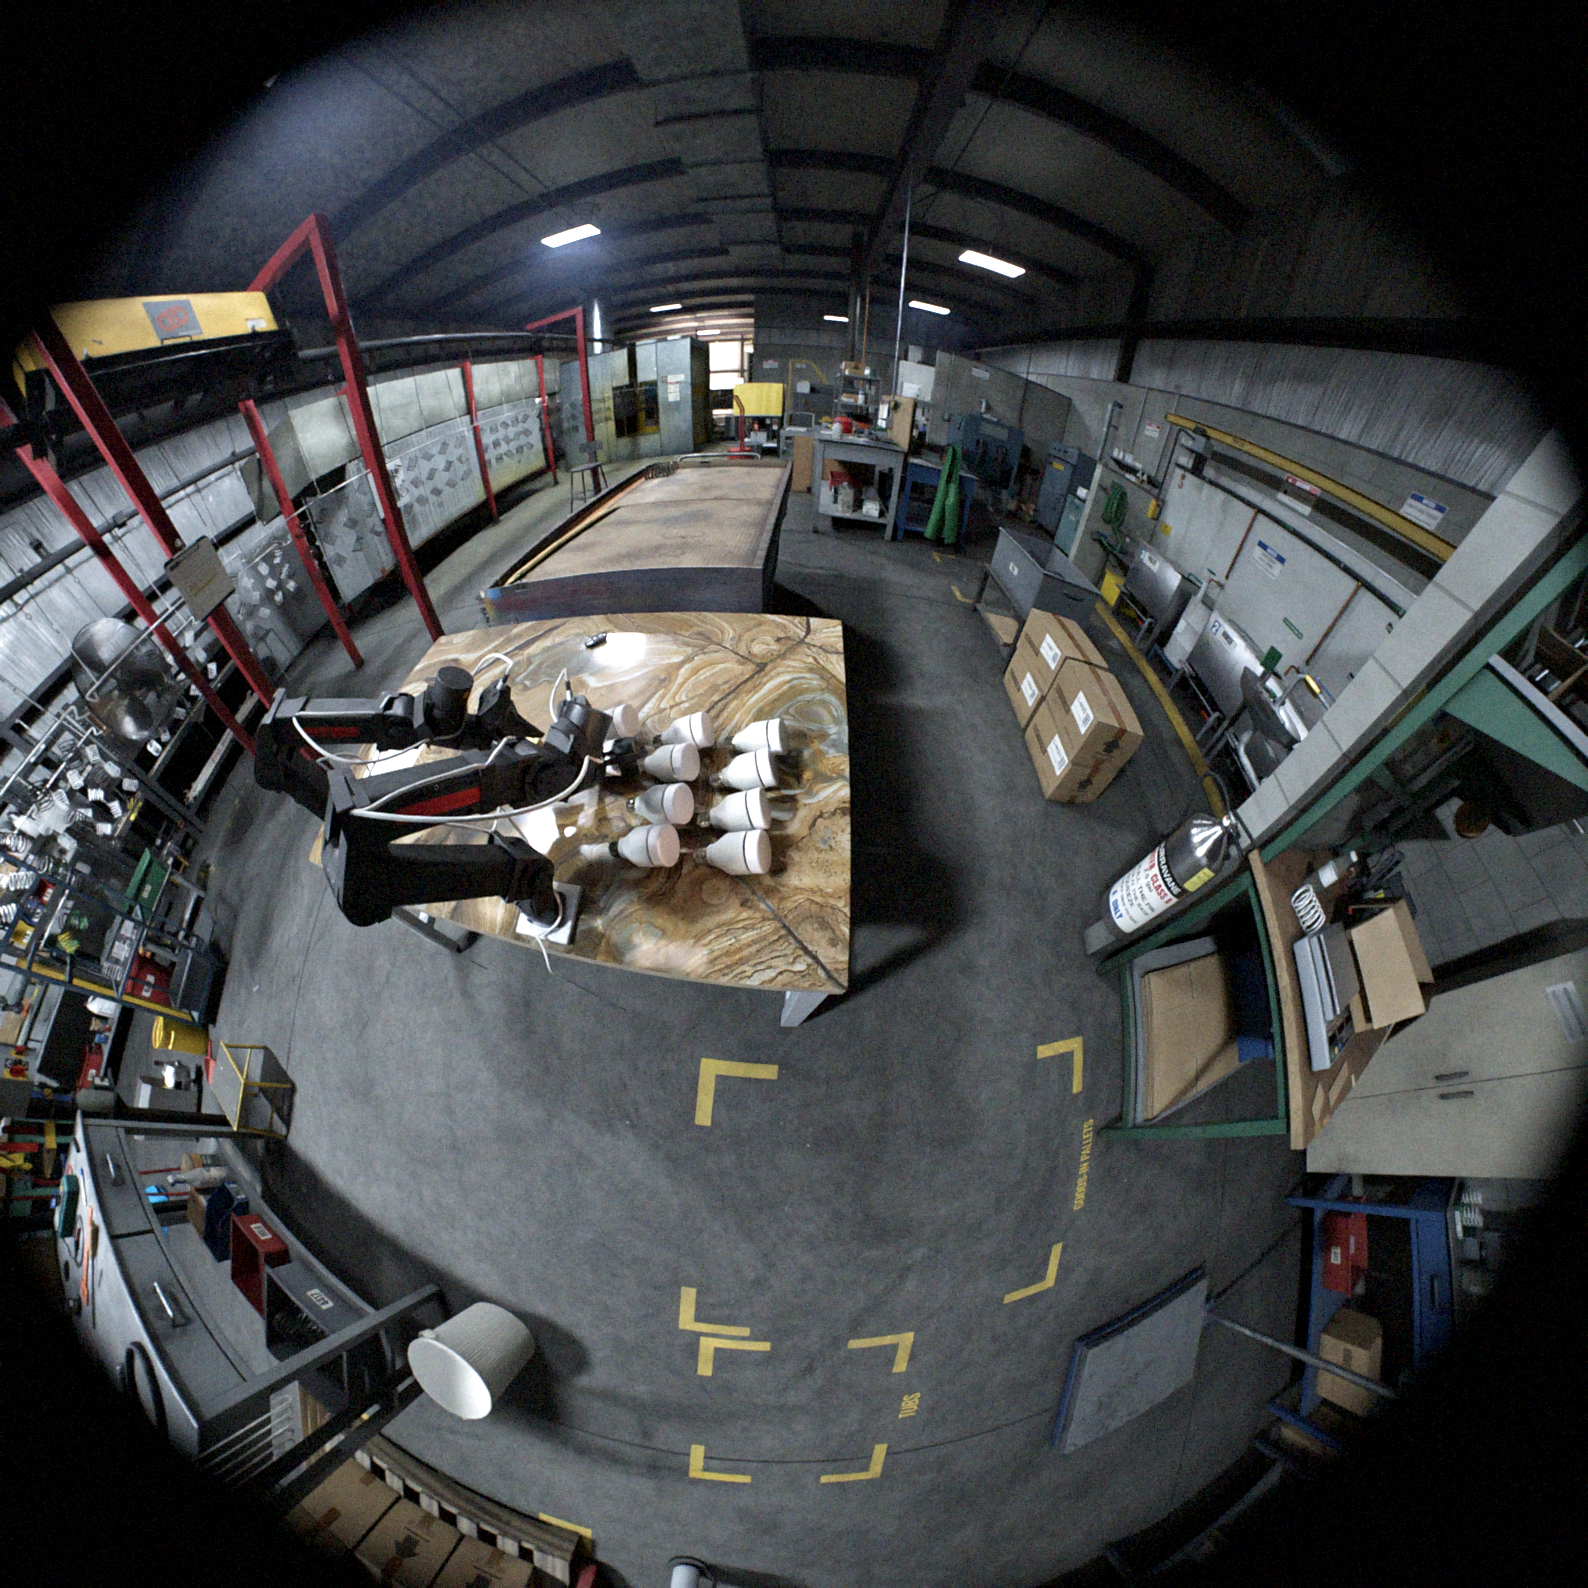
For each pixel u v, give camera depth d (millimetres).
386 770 737
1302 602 839
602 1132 931
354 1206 431
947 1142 917
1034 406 3037
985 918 1348
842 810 700
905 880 1433
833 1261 681
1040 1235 613
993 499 4630
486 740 534
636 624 994
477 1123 862
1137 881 853
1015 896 1390
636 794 710
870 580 2608
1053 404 2876
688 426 5187
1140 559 2258
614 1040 1112
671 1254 686
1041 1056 1046
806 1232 758
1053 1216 652
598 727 496
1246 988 752
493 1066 999
